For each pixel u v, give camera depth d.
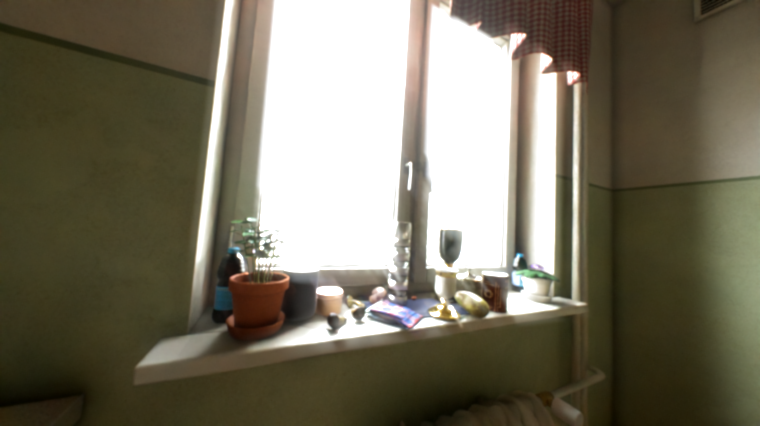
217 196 0.601
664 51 1.075
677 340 0.972
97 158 0.409
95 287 0.402
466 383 0.744
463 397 0.737
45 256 0.379
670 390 0.977
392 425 0.630
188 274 0.456
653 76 1.100
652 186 1.073
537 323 0.904
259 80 0.652
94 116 0.409
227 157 0.634
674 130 1.028
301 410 0.535
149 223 0.435
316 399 0.550
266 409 0.505
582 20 0.914
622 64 1.204
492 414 0.615
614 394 1.126
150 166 0.438
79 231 0.396
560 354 0.960
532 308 0.776
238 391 0.485
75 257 0.393
